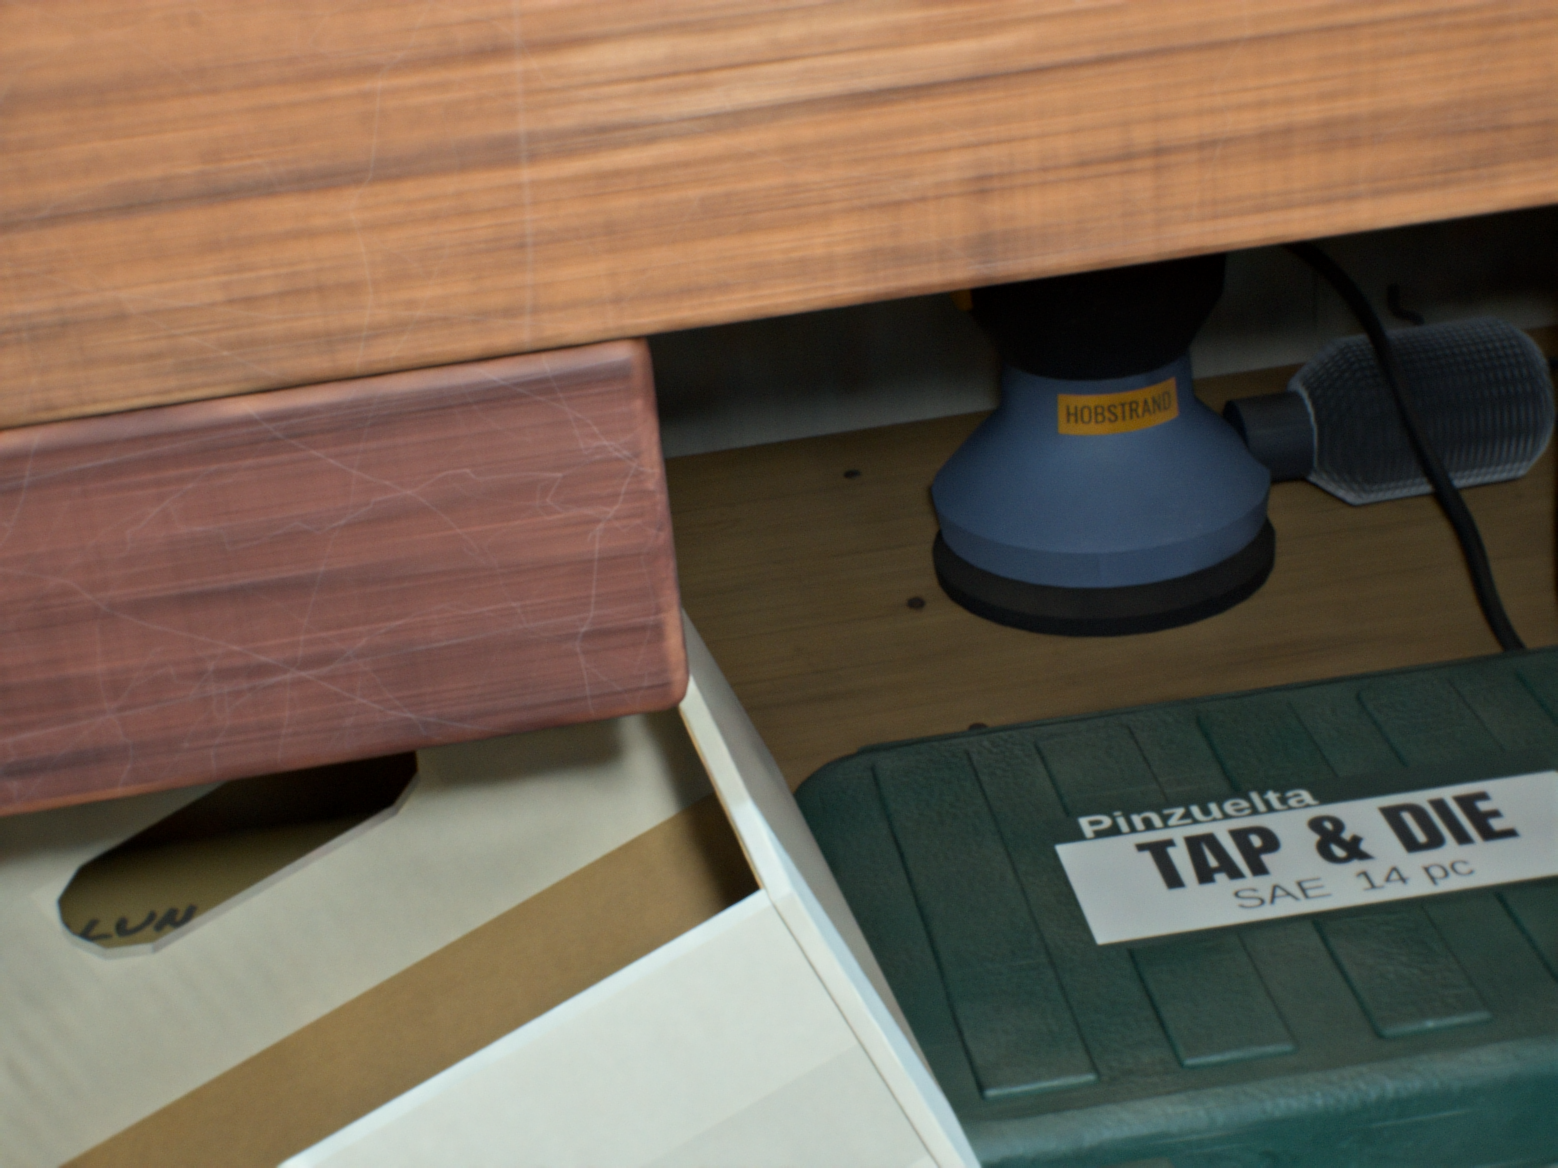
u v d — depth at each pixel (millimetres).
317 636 357
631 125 330
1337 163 347
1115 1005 589
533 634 362
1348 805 650
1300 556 941
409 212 330
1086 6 333
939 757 691
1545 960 587
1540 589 901
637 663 366
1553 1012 572
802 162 335
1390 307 1064
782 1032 401
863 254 342
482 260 334
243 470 345
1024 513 894
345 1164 390
